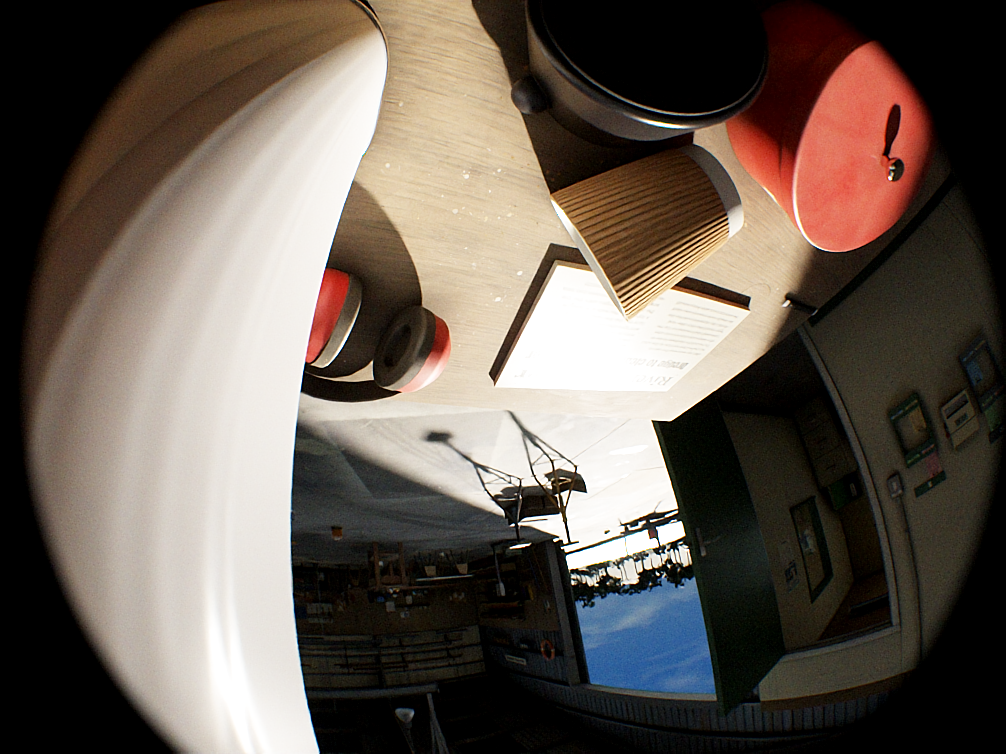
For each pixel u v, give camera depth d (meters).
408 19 0.127
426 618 11.362
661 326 0.409
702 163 0.186
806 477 3.032
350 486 3.049
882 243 0.311
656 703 4.835
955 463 0.803
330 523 4.320
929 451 0.952
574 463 3.400
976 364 0.695
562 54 0.099
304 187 0.067
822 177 0.149
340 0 0.093
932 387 0.998
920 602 0.769
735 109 0.101
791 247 0.321
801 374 2.665
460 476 3.184
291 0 0.059
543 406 0.554
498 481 3.495
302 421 1.938
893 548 1.067
